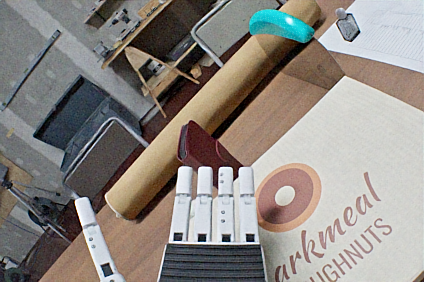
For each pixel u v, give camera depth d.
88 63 2.961
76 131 3.150
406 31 0.388
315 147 0.306
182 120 0.561
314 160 0.296
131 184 0.556
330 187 0.261
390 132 0.246
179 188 0.257
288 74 0.546
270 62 0.569
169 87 3.421
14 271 2.862
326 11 0.608
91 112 3.125
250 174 0.263
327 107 0.330
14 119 2.869
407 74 0.344
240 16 1.199
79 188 1.211
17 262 3.320
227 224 0.229
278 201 0.295
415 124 0.229
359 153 0.259
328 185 0.264
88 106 3.033
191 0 3.063
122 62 3.098
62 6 2.591
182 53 2.830
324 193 0.261
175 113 2.795
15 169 3.080
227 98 0.559
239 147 0.517
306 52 0.400
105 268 0.187
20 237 3.479
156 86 2.830
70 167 1.183
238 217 0.319
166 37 3.154
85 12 2.714
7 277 2.749
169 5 2.970
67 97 2.796
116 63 3.078
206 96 0.560
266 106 0.539
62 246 2.758
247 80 0.561
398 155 0.226
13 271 2.851
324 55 0.361
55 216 3.562
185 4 3.061
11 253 3.520
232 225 0.228
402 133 0.235
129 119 2.965
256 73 0.564
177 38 3.203
